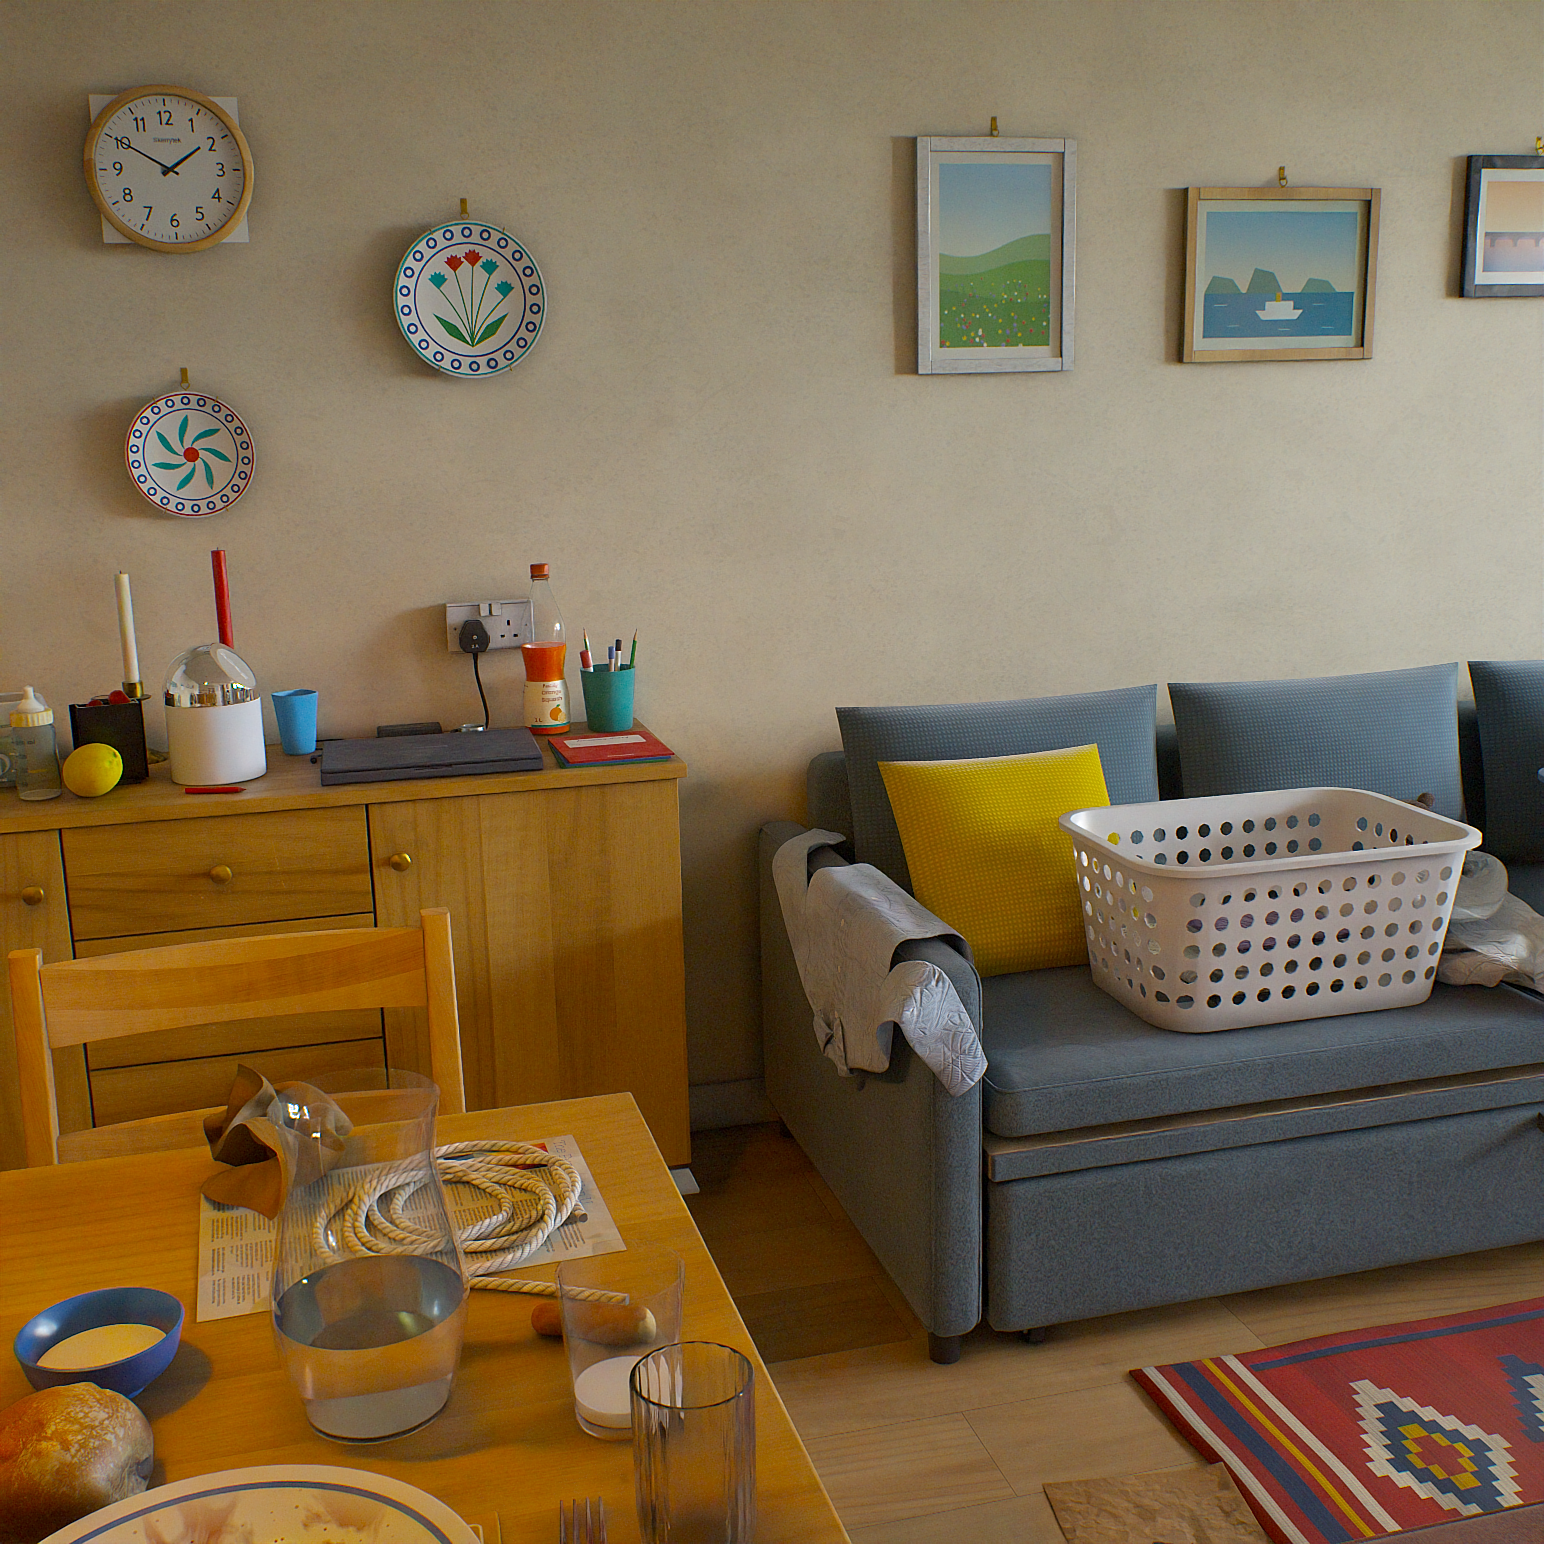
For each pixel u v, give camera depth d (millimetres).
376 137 2742
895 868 2908
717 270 2923
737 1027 3216
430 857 2580
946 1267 2356
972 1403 2337
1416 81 3186
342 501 2841
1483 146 3248
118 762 2492
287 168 2717
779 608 3072
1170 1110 2398
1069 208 3043
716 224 2907
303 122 2709
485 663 2956
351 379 2806
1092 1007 2583
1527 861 3268
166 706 2572
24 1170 1395
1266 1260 2495
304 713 2765
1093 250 3090
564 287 2864
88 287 2677
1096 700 3039
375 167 2750
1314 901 2447
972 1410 2321
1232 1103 2423
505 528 2919
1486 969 2549
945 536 3126
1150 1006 2495
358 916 2570
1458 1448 2202
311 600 2860
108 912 2474
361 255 2771
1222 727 3072
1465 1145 2545
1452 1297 2575
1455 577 3422
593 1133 1437
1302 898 2440
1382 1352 2424
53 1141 1534
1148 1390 2347
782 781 3140
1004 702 3015
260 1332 1141
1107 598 3235
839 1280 2670
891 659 3147
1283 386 3241
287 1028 2576
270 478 2804
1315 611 3356
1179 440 3208
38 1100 1529
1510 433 3389
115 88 2631
